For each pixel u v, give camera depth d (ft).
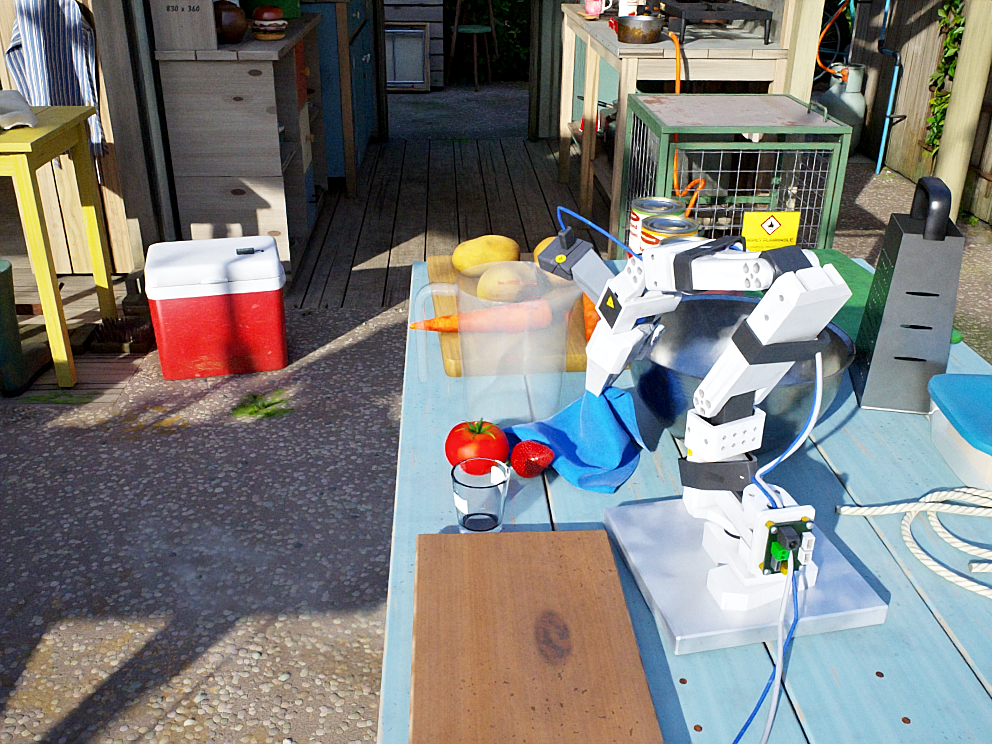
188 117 10.057
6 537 6.765
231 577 6.394
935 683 2.146
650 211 4.265
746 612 2.268
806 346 2.154
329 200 14.651
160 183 10.344
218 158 10.260
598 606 2.272
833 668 2.186
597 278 2.651
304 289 11.228
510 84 24.573
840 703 2.089
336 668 5.641
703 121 8.318
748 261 2.097
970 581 2.437
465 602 2.279
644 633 2.285
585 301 3.858
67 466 7.631
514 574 2.377
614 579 2.364
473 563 2.415
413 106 21.696
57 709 5.324
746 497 2.274
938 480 2.919
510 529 2.662
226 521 6.976
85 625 5.949
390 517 7.048
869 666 2.193
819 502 2.802
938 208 3.044
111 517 7.003
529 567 2.403
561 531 2.544
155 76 9.997
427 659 2.104
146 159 9.941
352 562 6.558
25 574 6.394
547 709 1.976
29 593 6.218
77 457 7.757
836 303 2.079
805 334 2.153
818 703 2.088
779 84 10.271
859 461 3.015
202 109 10.029
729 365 2.221
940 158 7.812
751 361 2.141
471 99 22.582
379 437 8.111
